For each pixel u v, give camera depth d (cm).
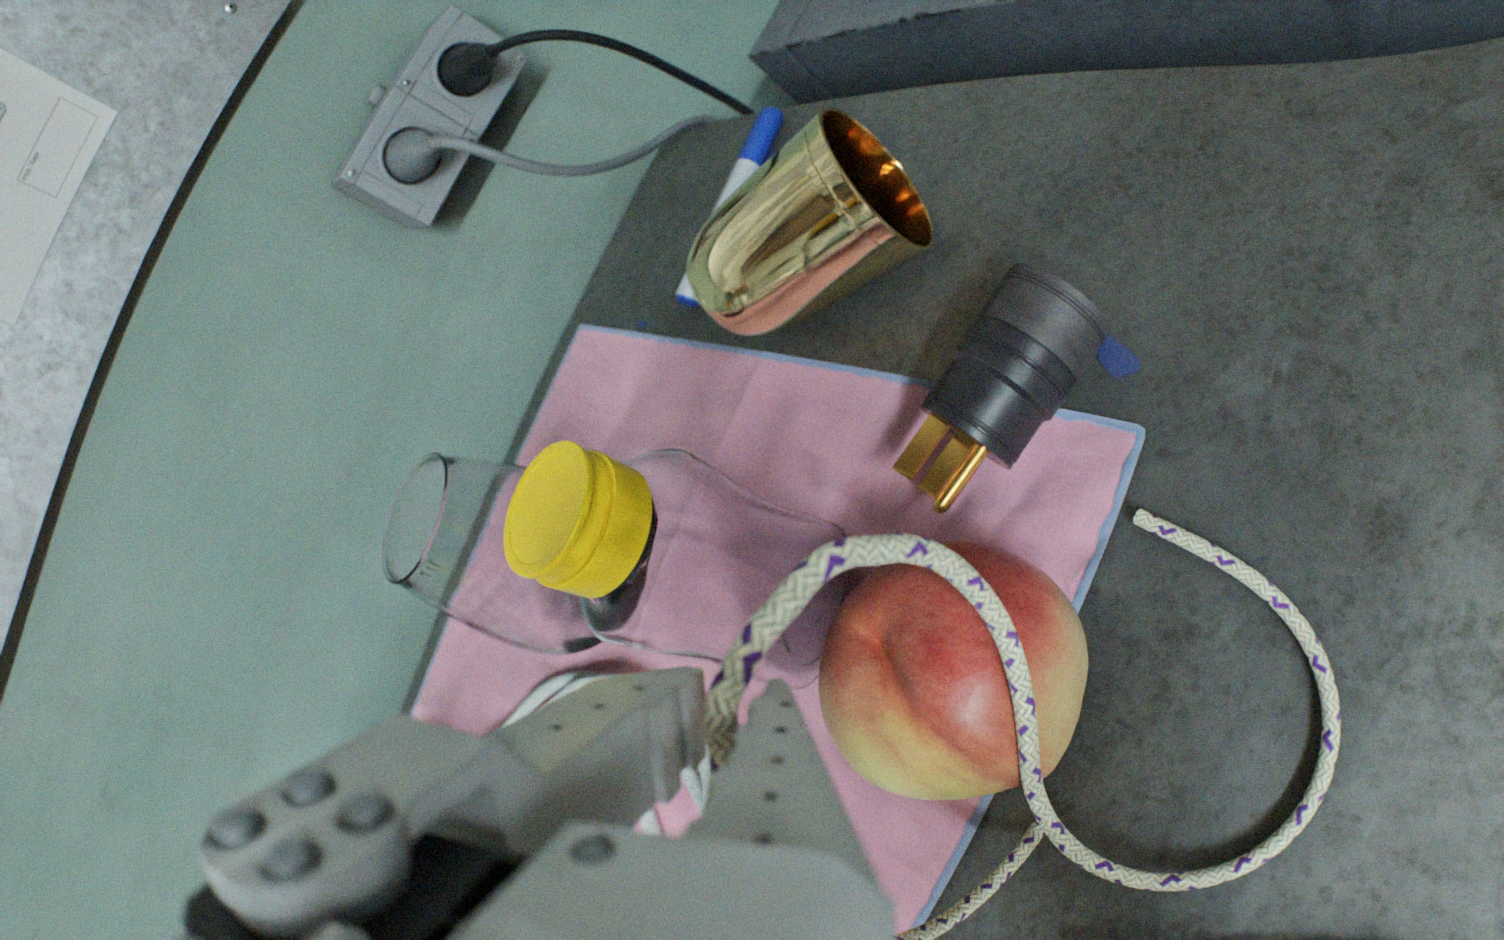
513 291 57.5
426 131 42.4
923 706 19.2
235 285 44.0
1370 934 15.1
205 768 49.2
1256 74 25.1
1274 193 23.5
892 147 39.0
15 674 39.0
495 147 53.1
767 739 10.5
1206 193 25.6
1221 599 21.3
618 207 61.1
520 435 56.2
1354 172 21.4
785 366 38.5
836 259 31.9
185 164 38.3
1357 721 17.2
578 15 53.7
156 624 45.1
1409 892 14.8
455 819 8.6
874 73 46.0
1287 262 22.6
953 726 18.8
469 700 48.7
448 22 43.2
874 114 41.1
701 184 51.2
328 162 45.7
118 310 38.1
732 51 63.4
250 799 6.8
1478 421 17.0
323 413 50.5
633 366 48.2
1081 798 22.3
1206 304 24.5
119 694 43.9
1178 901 18.9
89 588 41.4
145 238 38.0
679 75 46.5
